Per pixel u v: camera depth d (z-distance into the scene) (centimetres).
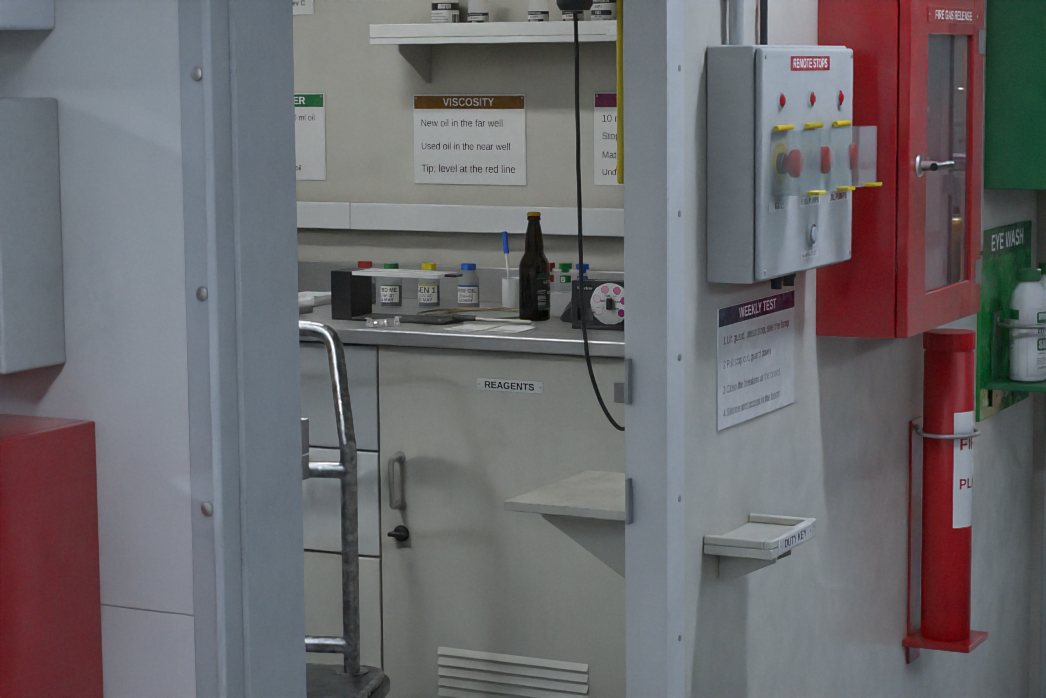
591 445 457.4
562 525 321.3
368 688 428.5
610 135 511.1
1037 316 436.6
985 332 437.0
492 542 470.0
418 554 478.3
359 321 490.5
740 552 315.3
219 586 199.8
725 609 326.6
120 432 207.3
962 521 397.7
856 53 346.8
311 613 492.0
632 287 303.5
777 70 312.7
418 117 532.5
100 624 210.5
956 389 394.6
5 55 208.5
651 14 298.1
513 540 467.7
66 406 209.8
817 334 354.5
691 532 314.0
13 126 201.0
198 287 201.0
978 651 446.0
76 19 204.5
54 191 206.4
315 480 487.8
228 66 196.7
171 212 202.2
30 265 203.9
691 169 308.2
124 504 208.0
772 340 337.4
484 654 473.5
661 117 299.0
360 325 482.8
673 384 304.6
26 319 203.8
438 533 475.5
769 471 339.7
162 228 202.8
